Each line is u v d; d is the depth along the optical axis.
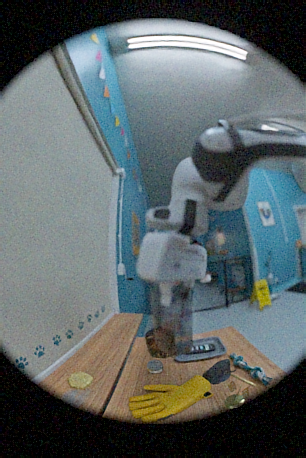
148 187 3.768
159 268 0.151
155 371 0.254
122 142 1.335
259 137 0.112
